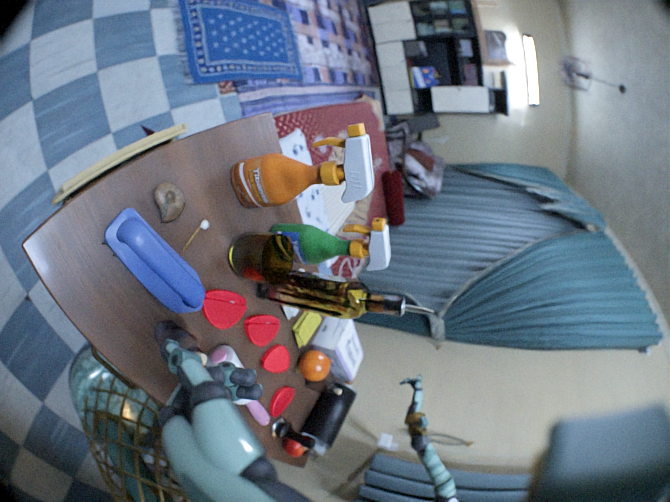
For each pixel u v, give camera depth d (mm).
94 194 154
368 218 1846
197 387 80
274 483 56
